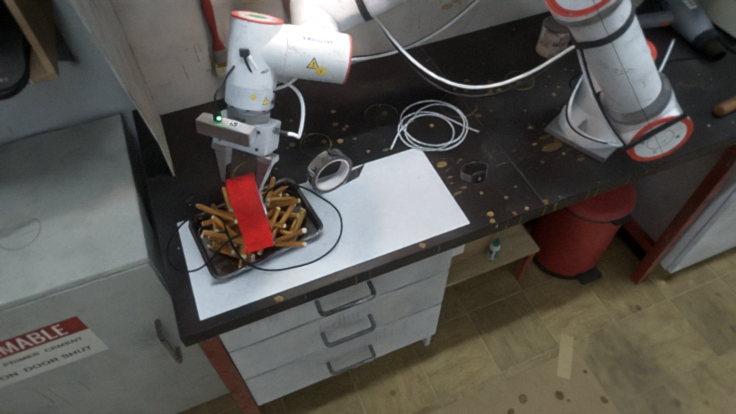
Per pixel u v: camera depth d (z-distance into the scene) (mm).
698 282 2010
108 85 1259
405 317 1370
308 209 1080
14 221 1099
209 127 803
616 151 1201
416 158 1192
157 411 1575
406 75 1374
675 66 1383
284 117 1282
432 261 1186
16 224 1094
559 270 1990
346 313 1212
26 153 1218
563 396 1750
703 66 1382
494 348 1858
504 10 1474
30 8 864
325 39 821
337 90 1341
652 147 1005
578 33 813
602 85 916
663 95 929
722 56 1378
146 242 1076
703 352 1842
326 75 840
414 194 1129
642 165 1175
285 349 1227
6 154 1216
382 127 1257
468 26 1466
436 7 1374
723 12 1440
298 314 1125
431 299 1343
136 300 1134
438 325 1913
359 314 1243
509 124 1259
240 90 817
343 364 1439
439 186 1141
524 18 1523
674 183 1763
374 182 1150
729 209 1618
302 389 1778
